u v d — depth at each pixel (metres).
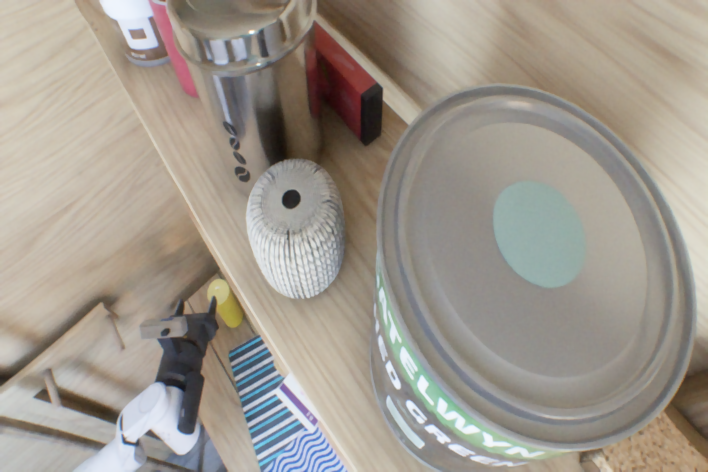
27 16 0.507
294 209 0.268
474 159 0.181
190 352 0.763
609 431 0.133
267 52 0.243
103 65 0.616
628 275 0.157
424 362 0.140
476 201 0.172
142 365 1.159
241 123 0.282
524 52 0.286
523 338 0.146
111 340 0.995
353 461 0.267
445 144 0.186
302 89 0.289
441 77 0.376
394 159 0.179
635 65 0.224
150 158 0.791
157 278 1.006
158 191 0.855
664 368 0.142
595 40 0.237
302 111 0.302
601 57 0.239
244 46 0.233
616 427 0.133
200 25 0.227
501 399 0.134
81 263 0.795
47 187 0.654
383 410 0.272
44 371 0.808
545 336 0.146
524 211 0.169
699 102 0.206
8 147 0.575
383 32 0.411
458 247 0.162
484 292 0.154
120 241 0.847
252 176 0.329
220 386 0.985
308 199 0.272
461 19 0.319
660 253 0.163
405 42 0.391
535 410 0.132
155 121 0.399
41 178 0.638
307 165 0.284
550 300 0.152
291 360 0.297
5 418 0.723
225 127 0.289
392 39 0.405
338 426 0.277
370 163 0.376
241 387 0.983
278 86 0.268
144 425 0.641
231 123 0.283
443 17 0.334
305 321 0.310
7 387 0.765
